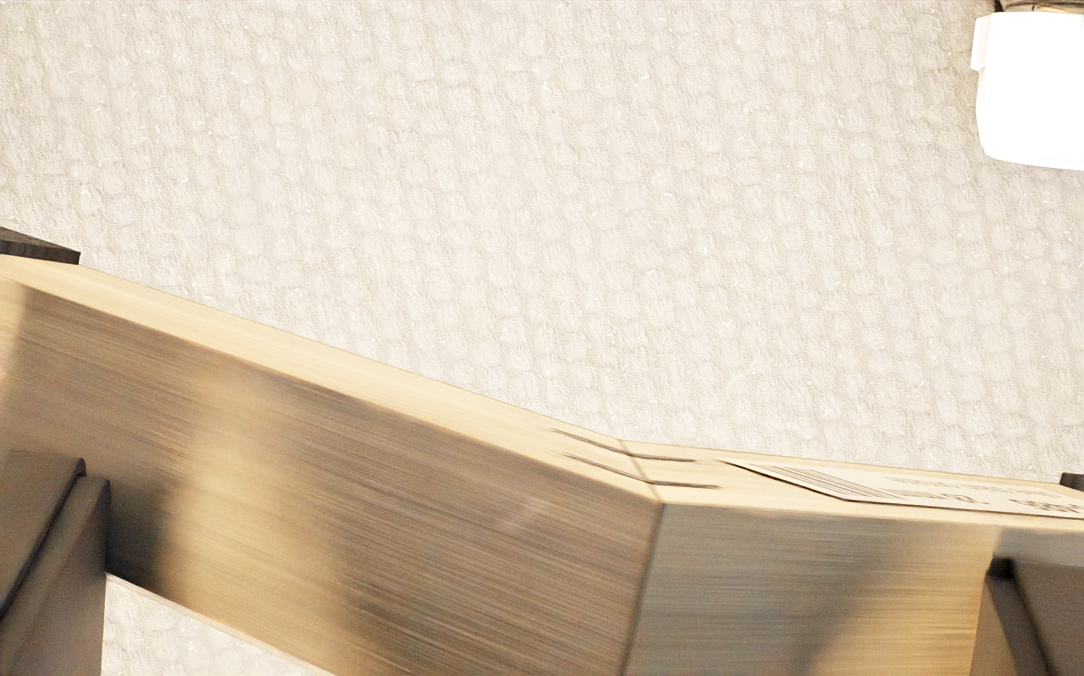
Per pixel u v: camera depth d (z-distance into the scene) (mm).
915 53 442
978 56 424
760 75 441
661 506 147
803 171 442
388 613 160
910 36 442
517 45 440
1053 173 443
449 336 443
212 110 440
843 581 163
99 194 440
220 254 441
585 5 440
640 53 441
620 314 443
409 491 160
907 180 443
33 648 154
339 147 441
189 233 441
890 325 444
